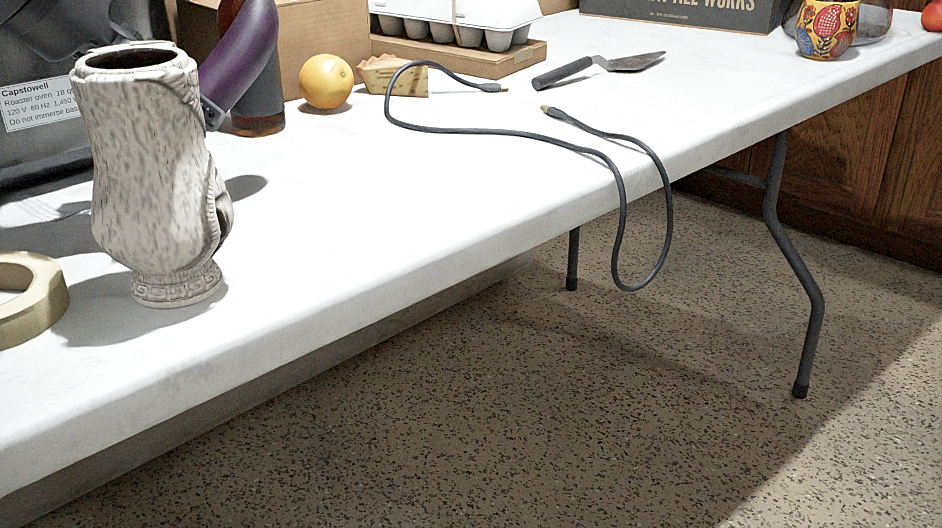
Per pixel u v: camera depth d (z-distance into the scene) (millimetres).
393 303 680
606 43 1310
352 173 843
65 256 689
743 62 1205
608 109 1019
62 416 513
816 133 2184
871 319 1972
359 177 834
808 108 1098
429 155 887
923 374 1779
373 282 657
